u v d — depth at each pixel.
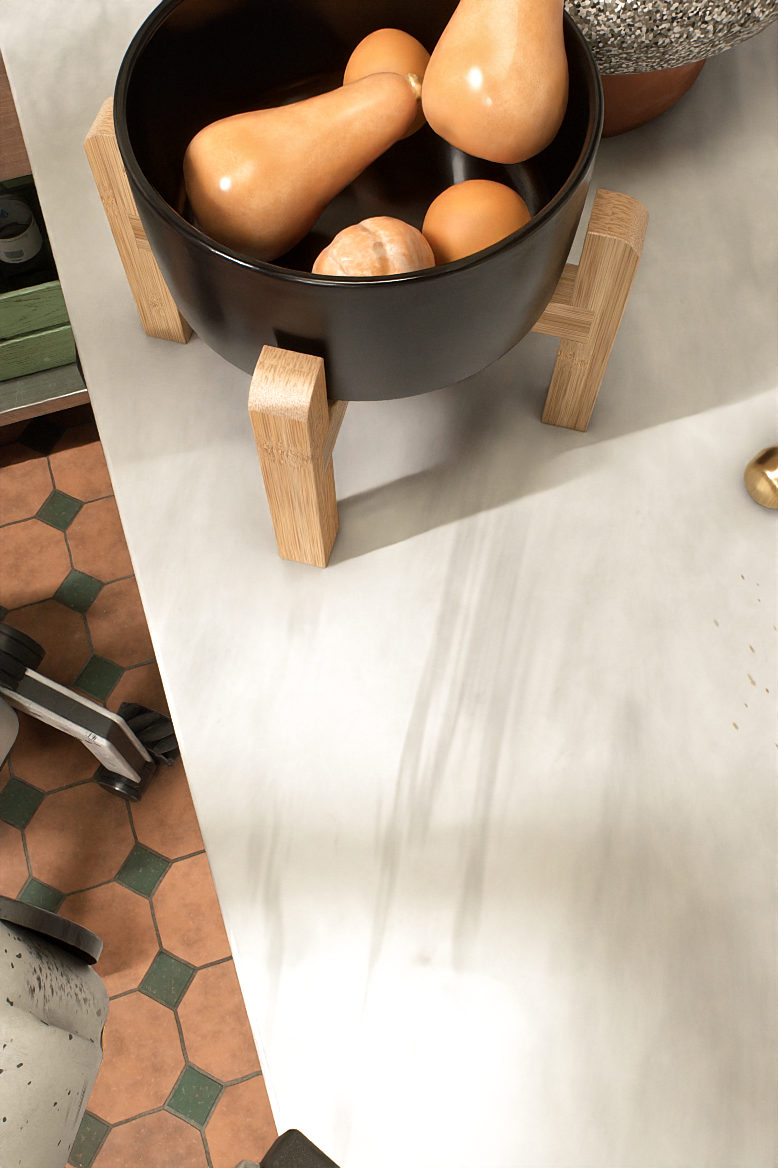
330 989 0.509
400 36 0.531
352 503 0.615
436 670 0.574
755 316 0.669
